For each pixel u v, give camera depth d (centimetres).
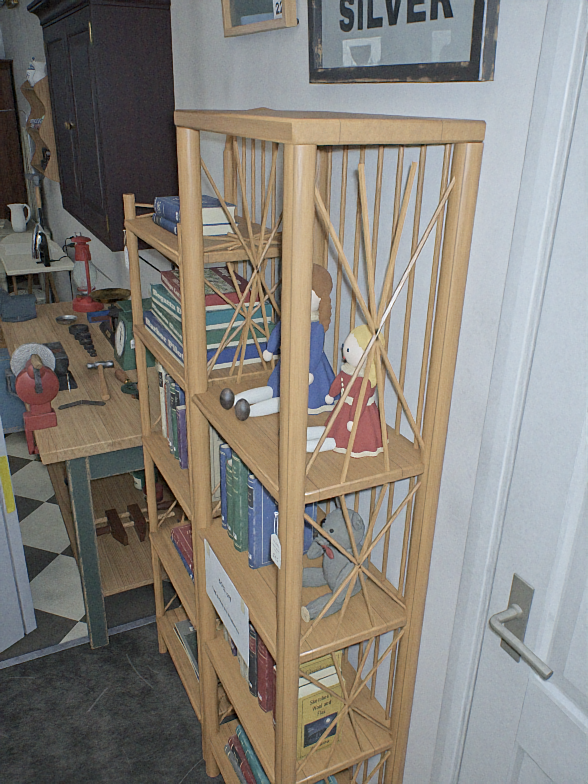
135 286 178.8
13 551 221.5
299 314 92.5
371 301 99.3
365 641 156.1
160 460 183.7
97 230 240.5
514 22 87.9
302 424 99.8
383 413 108.3
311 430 122.2
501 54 90.8
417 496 119.8
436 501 119.4
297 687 122.1
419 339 118.0
